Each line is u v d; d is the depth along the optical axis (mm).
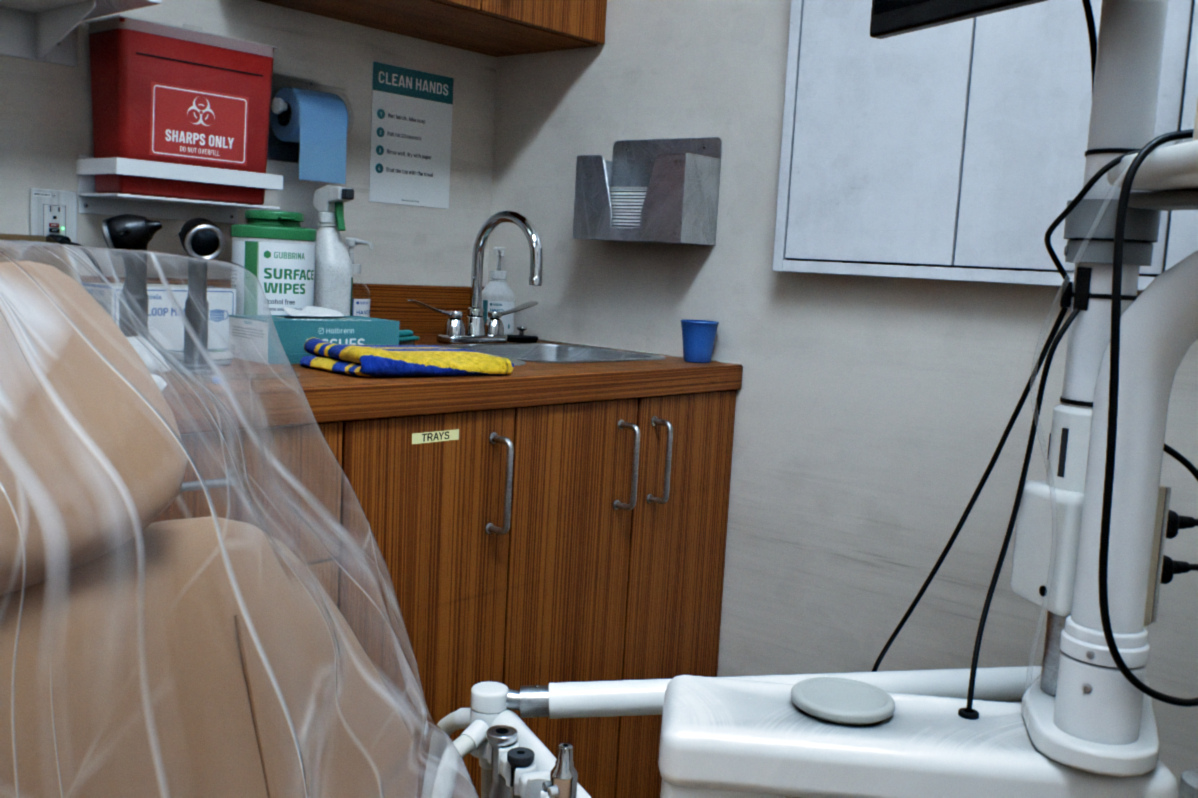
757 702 956
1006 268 1728
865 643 1885
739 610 2048
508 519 1575
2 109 1677
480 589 1604
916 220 1735
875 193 1778
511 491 1573
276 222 1743
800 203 1866
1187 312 804
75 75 1749
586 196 2103
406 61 2211
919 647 1822
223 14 1918
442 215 2323
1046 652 958
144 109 1715
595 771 1848
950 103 1691
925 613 1812
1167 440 1564
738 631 2052
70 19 1619
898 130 1747
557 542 1714
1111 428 799
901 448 1825
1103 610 825
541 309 2335
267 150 1883
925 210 1725
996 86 1644
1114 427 798
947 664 1792
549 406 1666
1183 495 1554
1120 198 775
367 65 2145
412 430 1478
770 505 1994
